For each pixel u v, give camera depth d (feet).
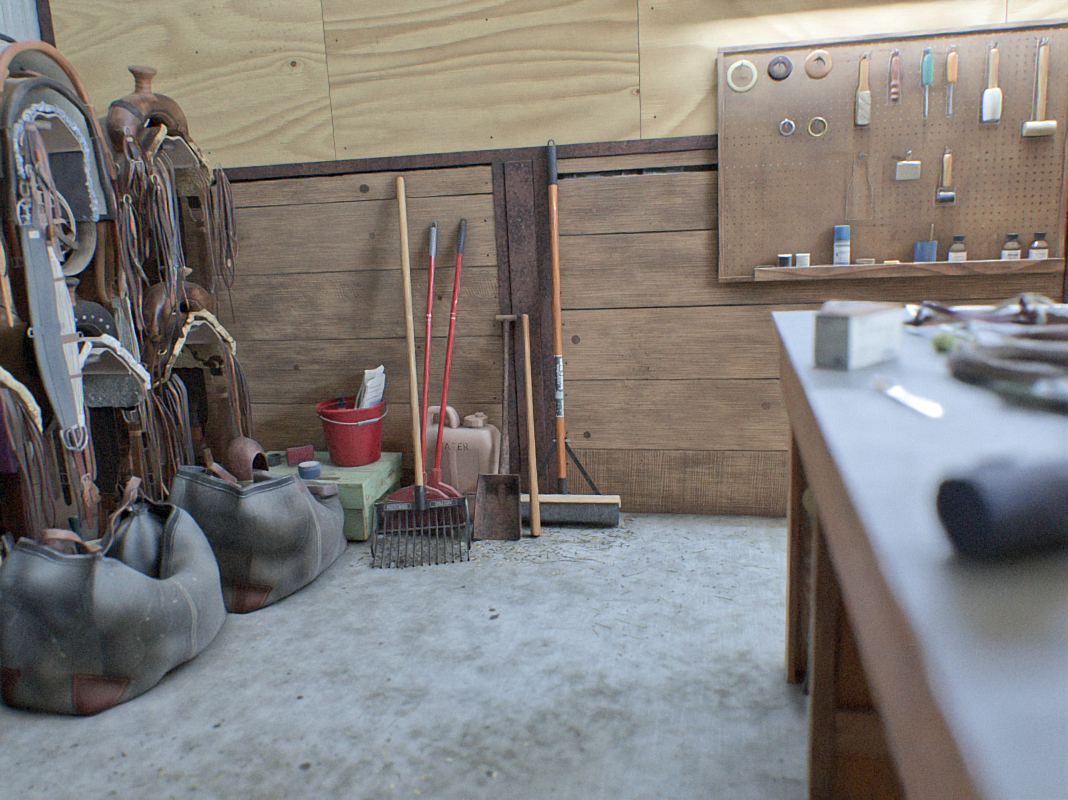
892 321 4.704
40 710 7.433
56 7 11.658
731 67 9.755
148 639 7.449
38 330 8.202
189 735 6.960
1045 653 1.693
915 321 5.596
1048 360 4.302
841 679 5.287
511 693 7.337
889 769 5.350
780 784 6.015
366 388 11.006
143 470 10.514
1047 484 2.069
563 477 11.141
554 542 10.621
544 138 10.653
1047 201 9.525
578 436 11.421
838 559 3.534
